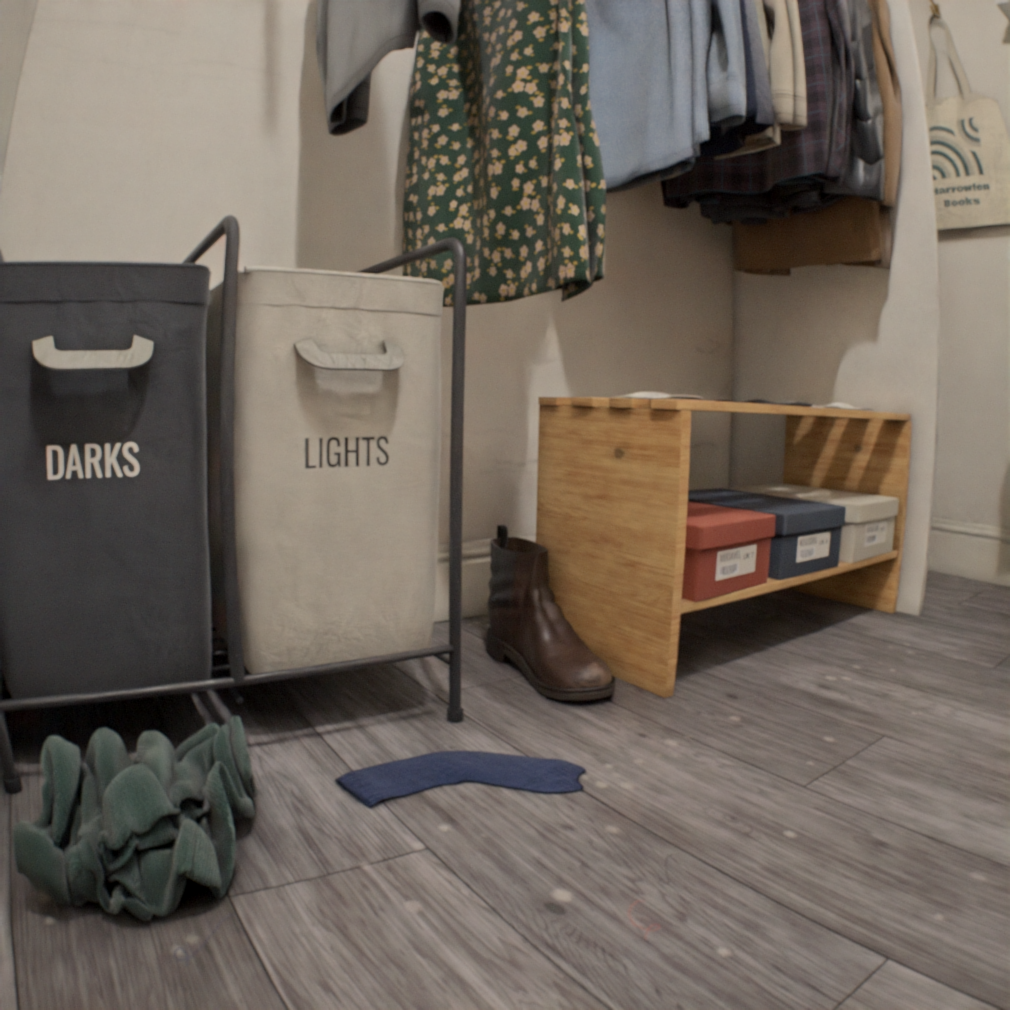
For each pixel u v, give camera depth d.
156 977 0.411
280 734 0.858
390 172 1.235
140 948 0.438
